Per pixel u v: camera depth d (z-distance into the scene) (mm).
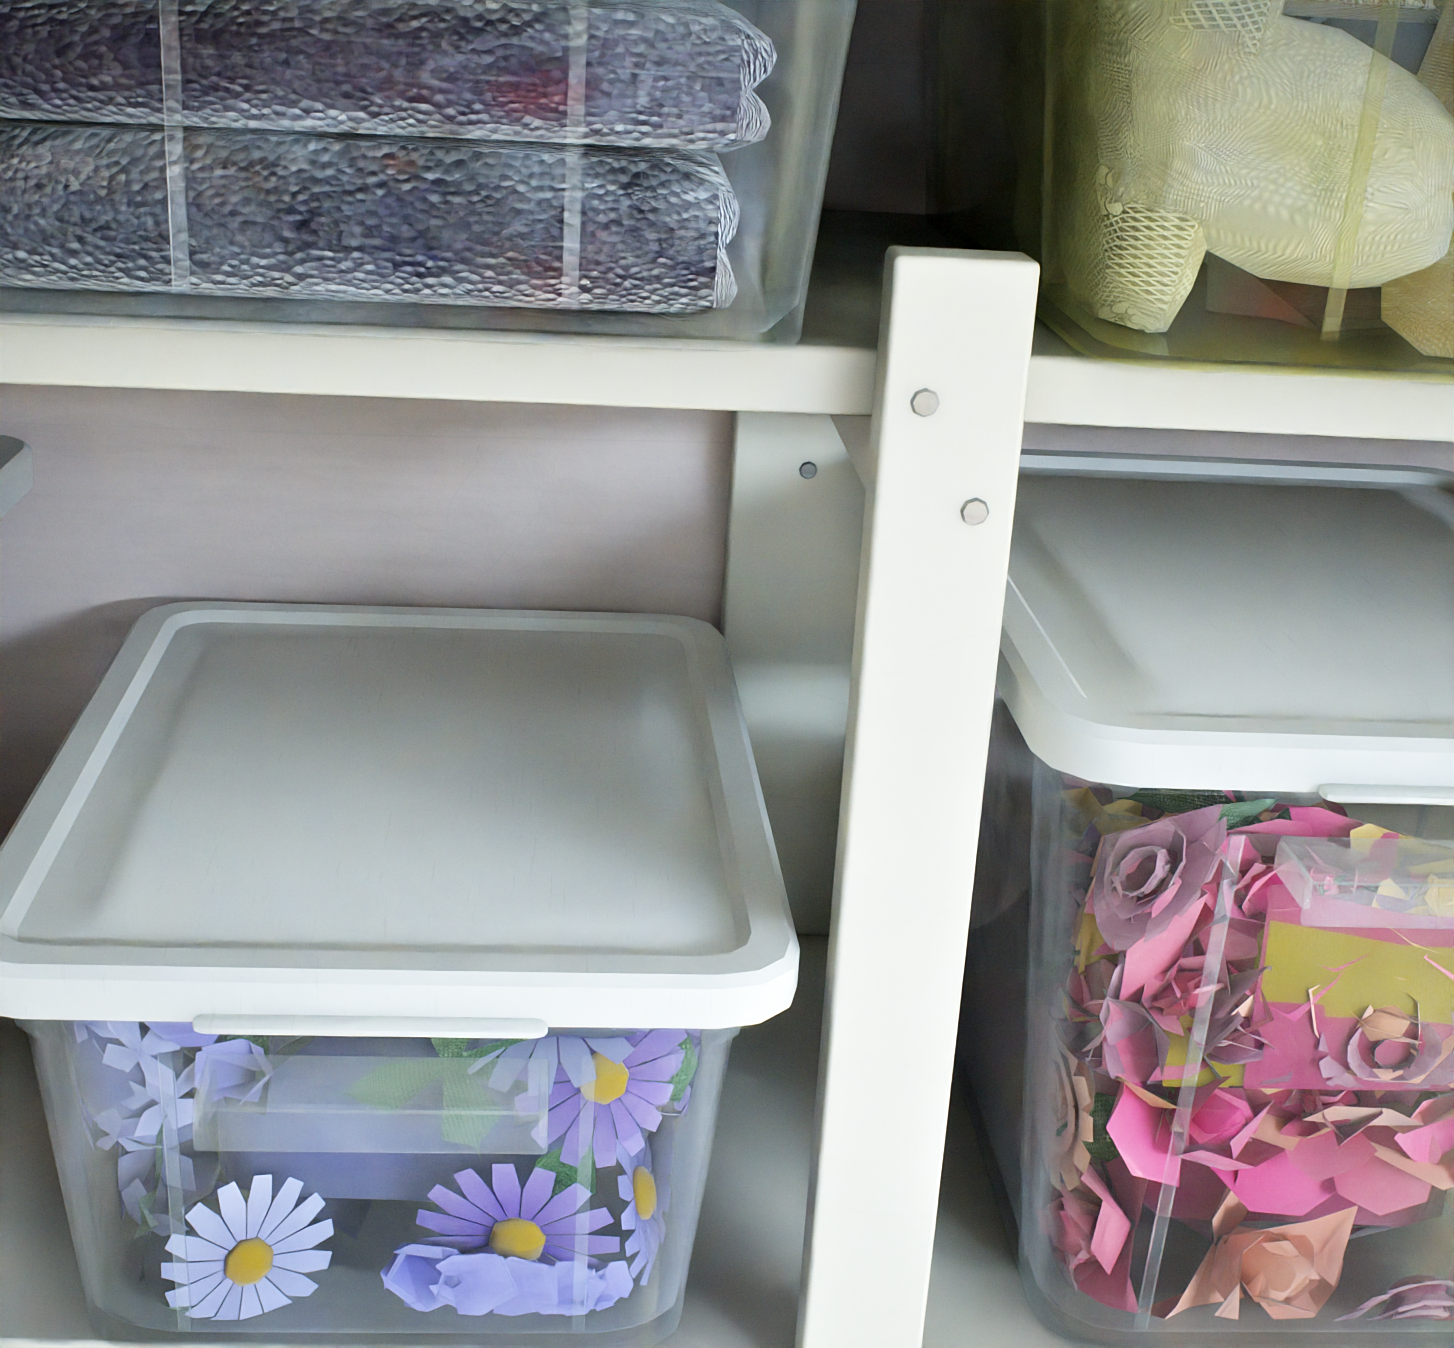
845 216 810
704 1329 672
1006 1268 712
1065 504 787
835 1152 615
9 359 537
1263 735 557
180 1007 567
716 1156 769
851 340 558
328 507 884
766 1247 717
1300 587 699
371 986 569
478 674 806
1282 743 557
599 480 886
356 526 887
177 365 540
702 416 879
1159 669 611
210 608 856
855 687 568
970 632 558
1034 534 745
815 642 896
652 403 551
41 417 863
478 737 744
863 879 583
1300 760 558
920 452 539
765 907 621
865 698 563
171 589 893
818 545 880
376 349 542
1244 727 561
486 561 896
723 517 895
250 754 717
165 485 876
